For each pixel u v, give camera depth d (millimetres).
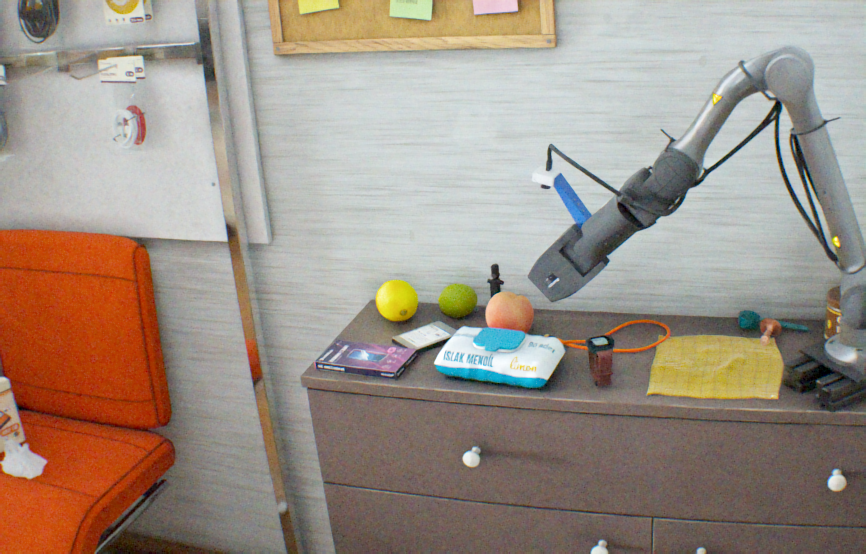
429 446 1628
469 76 1751
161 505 2317
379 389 1615
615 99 1690
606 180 1739
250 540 2263
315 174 1898
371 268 1927
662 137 1687
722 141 1659
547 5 1656
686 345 1652
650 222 1516
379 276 1927
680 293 1764
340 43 1782
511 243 1827
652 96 1670
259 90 1877
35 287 2070
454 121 1785
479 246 1847
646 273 1771
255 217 1943
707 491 1509
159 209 2006
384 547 1730
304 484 2153
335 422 1668
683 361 1602
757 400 1462
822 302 1693
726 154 1500
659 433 1501
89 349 2060
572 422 1537
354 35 1776
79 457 1965
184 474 2255
